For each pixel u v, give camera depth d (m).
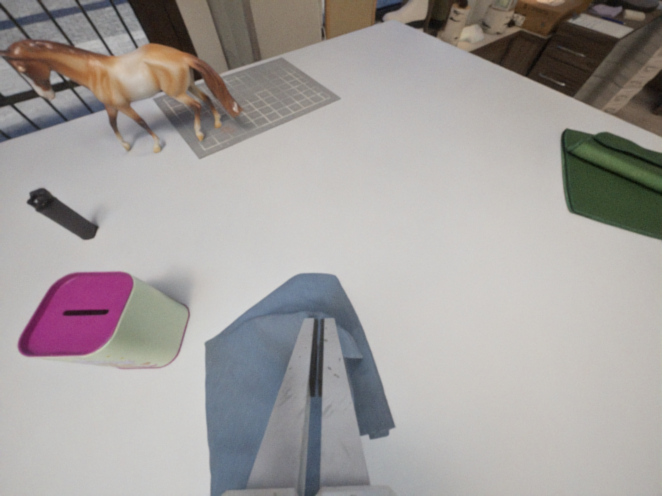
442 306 0.280
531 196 0.370
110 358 0.183
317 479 0.200
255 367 0.233
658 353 0.259
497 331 0.267
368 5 1.346
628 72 1.815
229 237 0.321
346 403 0.075
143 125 0.364
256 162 0.394
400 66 0.570
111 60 0.303
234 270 0.297
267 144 0.418
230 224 0.331
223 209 0.344
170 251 0.308
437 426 0.223
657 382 0.245
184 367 0.242
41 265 0.294
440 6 1.442
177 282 0.287
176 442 0.213
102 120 0.441
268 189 0.365
